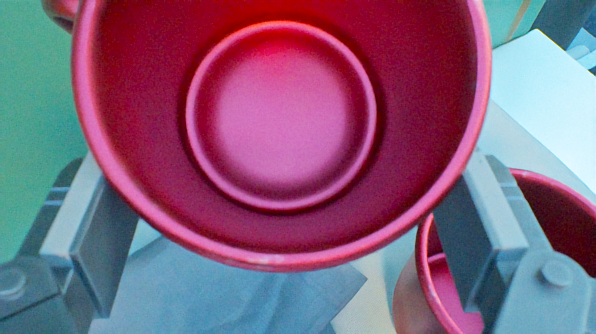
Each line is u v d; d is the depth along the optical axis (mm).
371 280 253
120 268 102
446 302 244
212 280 243
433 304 167
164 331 228
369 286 251
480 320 240
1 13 142
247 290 243
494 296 86
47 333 68
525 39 364
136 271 229
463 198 97
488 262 86
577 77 344
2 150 181
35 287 74
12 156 186
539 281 76
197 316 234
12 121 173
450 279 251
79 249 82
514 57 352
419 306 192
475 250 91
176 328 230
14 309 71
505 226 87
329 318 235
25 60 158
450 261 105
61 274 82
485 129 312
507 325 70
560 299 74
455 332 162
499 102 327
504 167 106
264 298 241
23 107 172
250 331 231
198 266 243
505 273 84
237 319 235
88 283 87
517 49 357
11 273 74
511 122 316
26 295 73
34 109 175
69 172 102
